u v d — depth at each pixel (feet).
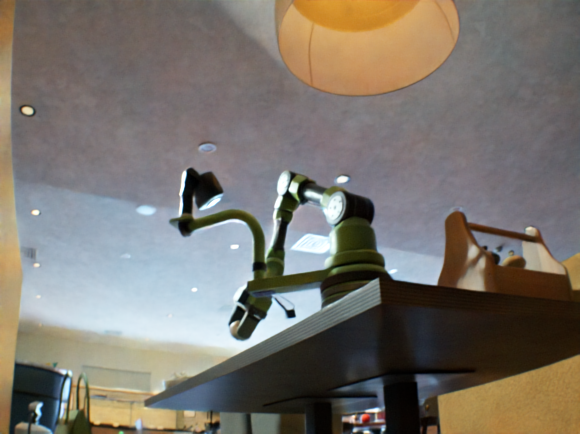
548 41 8.251
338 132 11.082
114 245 19.609
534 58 8.728
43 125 10.288
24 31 7.727
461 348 2.621
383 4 6.110
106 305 27.126
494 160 12.183
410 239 16.557
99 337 34.457
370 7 6.187
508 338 2.497
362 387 3.737
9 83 2.479
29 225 17.752
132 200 13.580
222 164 12.129
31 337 34.138
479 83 9.526
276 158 11.970
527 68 9.014
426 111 10.407
